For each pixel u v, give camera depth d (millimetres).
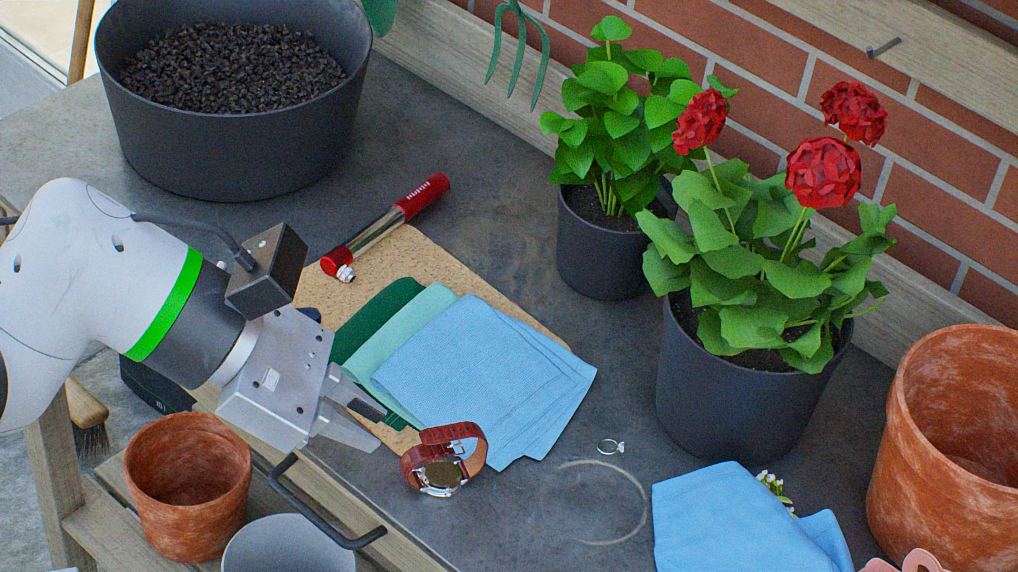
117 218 1134
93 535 1985
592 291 1487
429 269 1497
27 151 1587
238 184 1529
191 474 2047
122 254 1123
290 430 1185
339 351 1381
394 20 1735
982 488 1143
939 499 1185
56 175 1561
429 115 1697
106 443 2401
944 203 1401
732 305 1183
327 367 1259
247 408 1173
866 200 1467
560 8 1633
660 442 1360
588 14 1608
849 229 1501
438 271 1496
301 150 1527
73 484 1978
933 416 1335
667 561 1254
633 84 1613
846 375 1446
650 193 1387
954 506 1178
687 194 1224
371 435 1246
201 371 1164
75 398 2328
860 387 1436
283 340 1228
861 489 1338
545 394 1374
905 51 1276
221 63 1620
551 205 1597
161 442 1987
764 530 1241
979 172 1356
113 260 1119
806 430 1387
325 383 1252
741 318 1176
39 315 1118
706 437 1322
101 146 1604
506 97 1666
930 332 1264
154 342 1145
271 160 1514
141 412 2458
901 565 1268
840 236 1430
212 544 1945
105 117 1643
